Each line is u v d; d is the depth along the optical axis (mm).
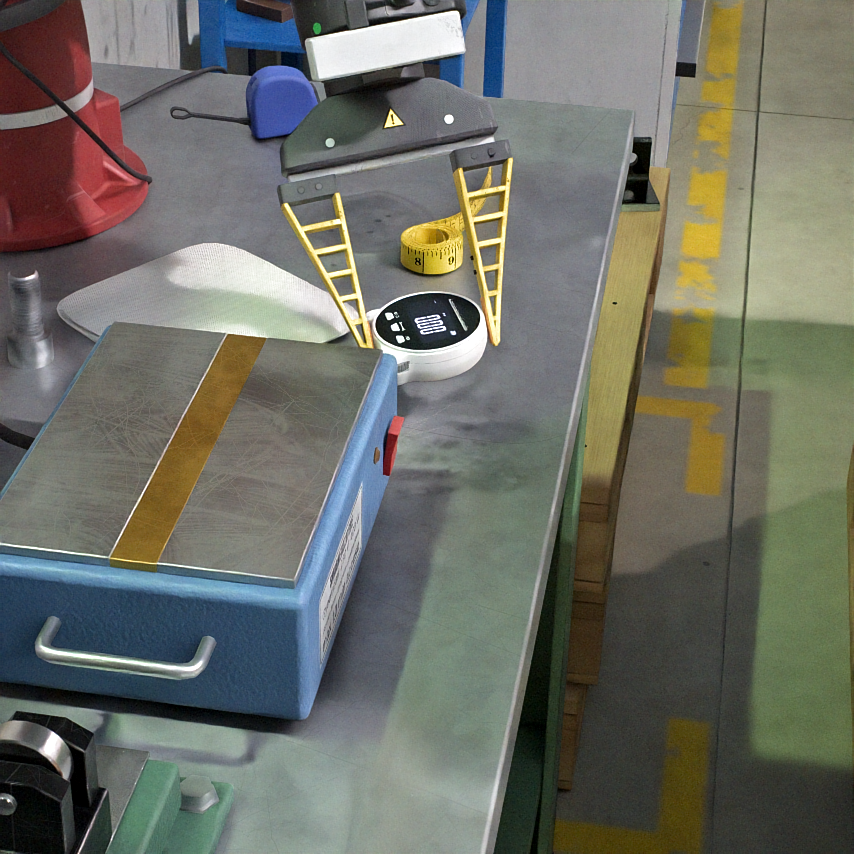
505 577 1104
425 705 1009
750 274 3320
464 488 1180
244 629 954
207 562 955
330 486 1015
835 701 2375
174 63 2802
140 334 1144
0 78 1389
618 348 2227
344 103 1191
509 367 1303
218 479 1017
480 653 1046
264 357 1125
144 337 1141
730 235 3444
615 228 1543
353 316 1346
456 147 1212
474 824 936
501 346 1327
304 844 922
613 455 2037
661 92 3340
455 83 2754
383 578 1101
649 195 2550
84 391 1088
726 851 2154
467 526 1146
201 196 1514
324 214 1492
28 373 1282
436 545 1129
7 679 998
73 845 818
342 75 1127
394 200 1516
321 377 1108
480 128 1202
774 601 2542
